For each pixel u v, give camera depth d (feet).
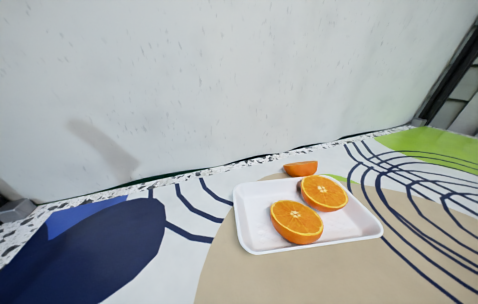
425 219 0.768
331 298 0.526
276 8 0.830
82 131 0.836
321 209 0.748
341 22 0.983
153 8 0.679
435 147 1.359
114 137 0.920
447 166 1.124
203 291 0.553
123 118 0.887
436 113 1.707
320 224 0.632
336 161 1.223
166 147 1.049
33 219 0.845
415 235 0.701
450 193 0.906
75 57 0.698
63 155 0.848
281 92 1.079
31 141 0.769
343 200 0.752
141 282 0.582
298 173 0.949
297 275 0.585
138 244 0.706
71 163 0.881
